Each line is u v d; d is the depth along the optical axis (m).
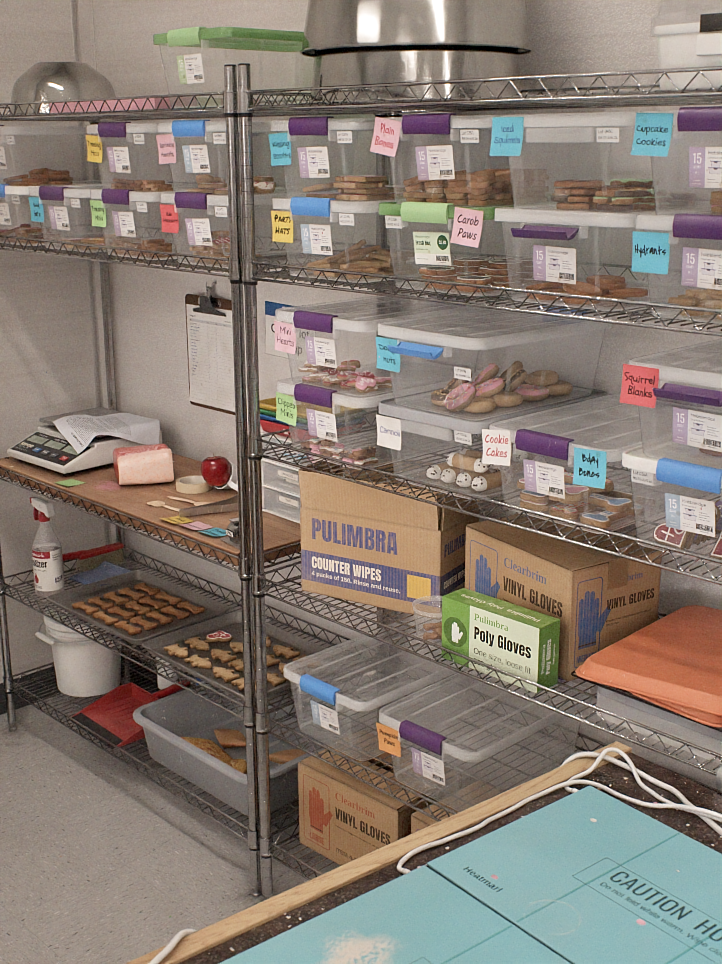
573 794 1.681
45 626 3.923
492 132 1.992
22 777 3.481
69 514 3.905
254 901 2.907
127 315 3.697
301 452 2.481
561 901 1.446
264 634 2.710
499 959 1.344
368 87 2.154
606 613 2.214
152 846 3.137
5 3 3.437
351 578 2.578
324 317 2.370
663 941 1.372
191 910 2.875
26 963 2.694
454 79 2.176
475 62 2.187
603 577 2.189
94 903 2.904
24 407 3.721
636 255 1.852
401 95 2.102
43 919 2.846
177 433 3.622
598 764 1.769
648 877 1.491
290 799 3.041
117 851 3.116
